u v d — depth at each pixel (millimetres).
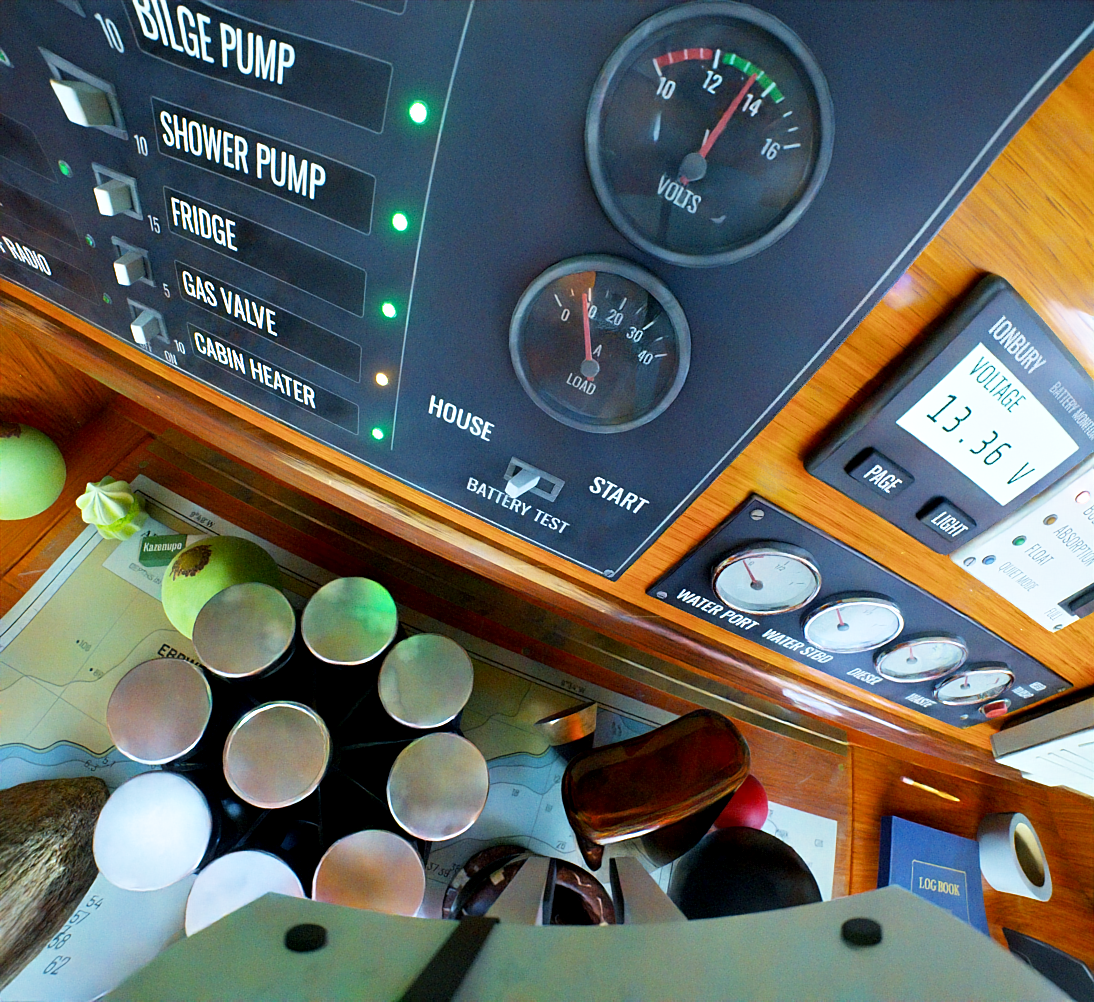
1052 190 72
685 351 121
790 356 119
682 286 114
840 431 128
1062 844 474
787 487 155
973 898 358
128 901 181
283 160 110
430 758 192
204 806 145
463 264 123
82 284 160
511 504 194
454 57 86
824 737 435
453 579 386
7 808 148
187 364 182
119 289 158
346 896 148
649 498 172
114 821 127
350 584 223
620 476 167
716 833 301
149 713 154
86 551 274
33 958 148
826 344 114
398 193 112
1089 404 93
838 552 167
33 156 119
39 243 148
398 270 129
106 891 180
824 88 71
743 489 161
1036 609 155
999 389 101
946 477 124
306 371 168
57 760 201
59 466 260
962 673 198
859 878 353
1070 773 224
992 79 62
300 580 335
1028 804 494
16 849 140
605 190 97
